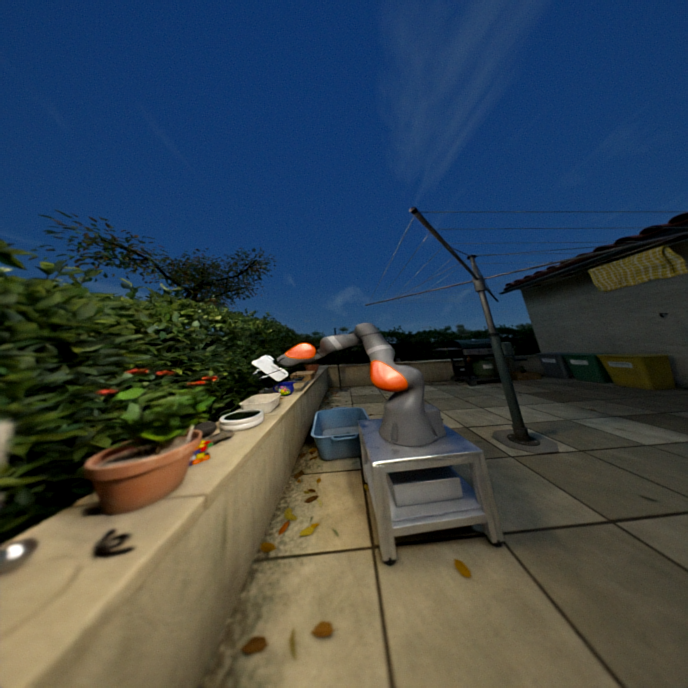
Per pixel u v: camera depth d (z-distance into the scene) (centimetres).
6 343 44.9
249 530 59.7
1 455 17.1
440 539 64.2
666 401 185.7
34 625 21.6
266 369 96.1
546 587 50.5
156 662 30.8
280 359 97.4
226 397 122.1
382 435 79.6
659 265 112.0
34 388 46.4
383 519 59.4
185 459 43.3
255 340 184.3
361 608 48.0
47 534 32.9
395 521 61.4
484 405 198.3
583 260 281.4
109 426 67.3
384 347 95.8
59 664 19.5
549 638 41.8
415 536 65.5
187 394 46.0
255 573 56.6
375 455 66.8
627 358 238.6
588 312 311.9
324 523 71.8
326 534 67.5
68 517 36.2
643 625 43.1
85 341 53.9
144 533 32.2
